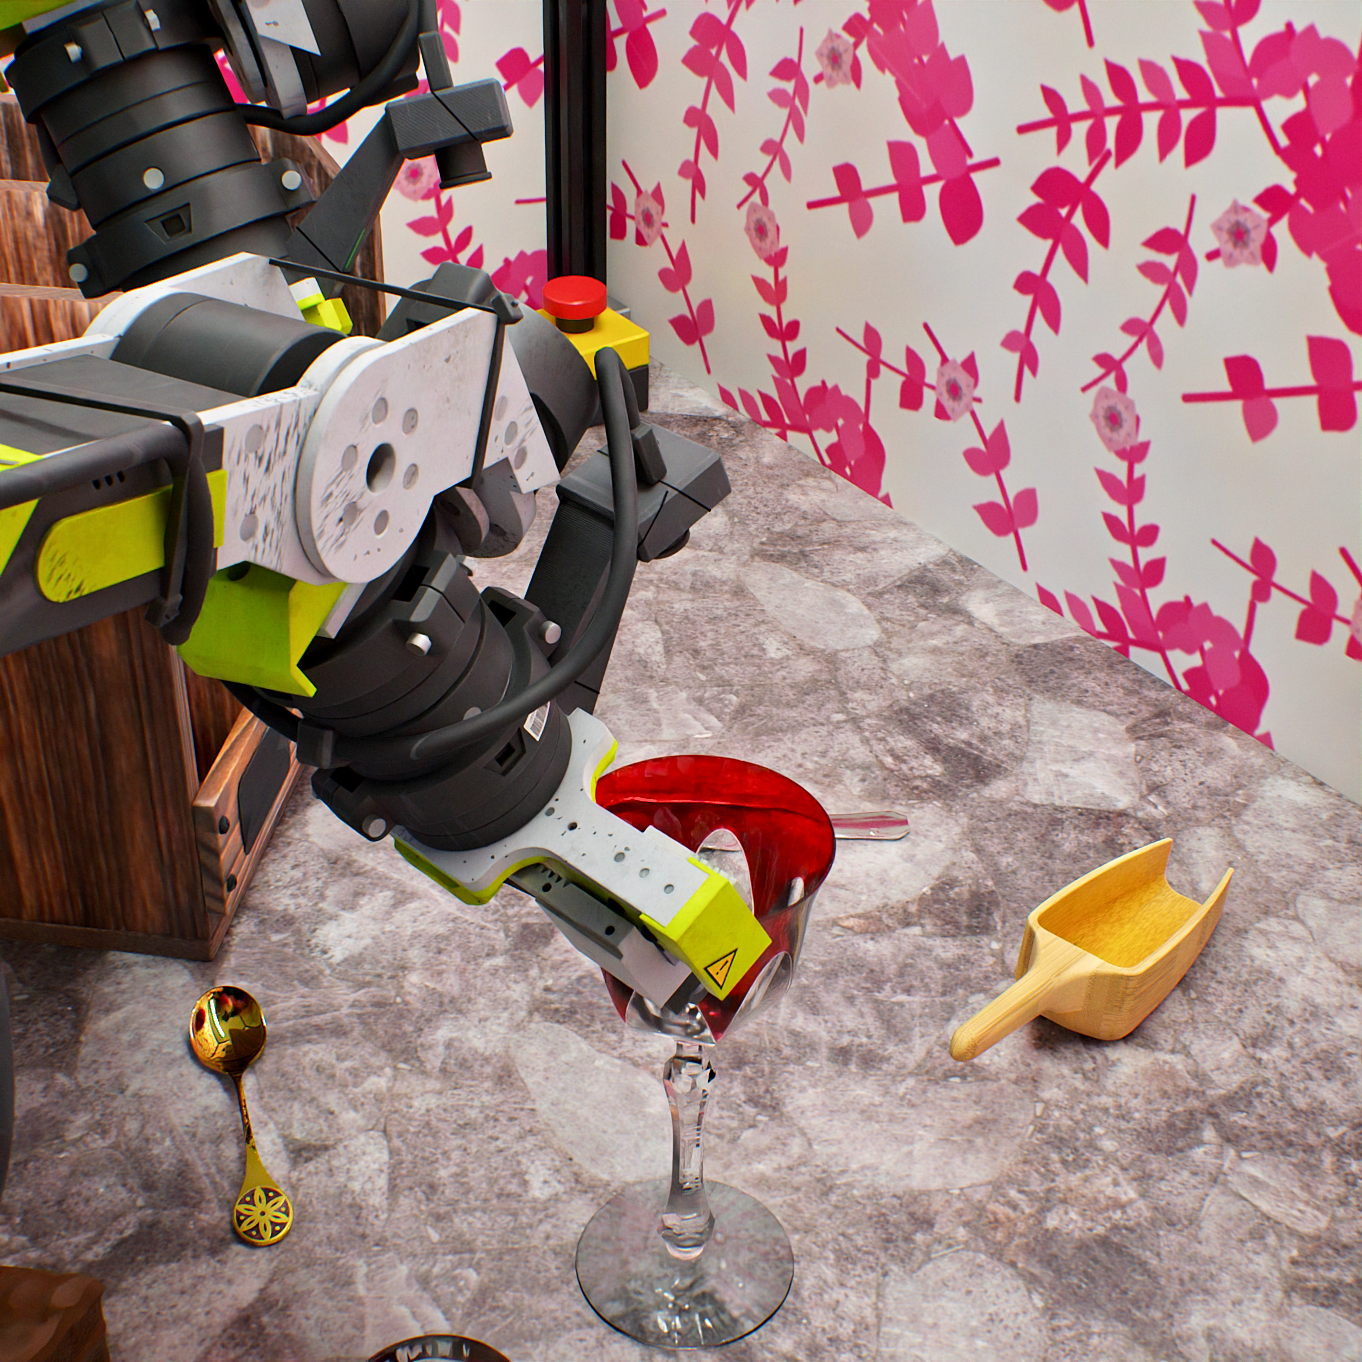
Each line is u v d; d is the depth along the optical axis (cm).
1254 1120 87.8
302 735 56.8
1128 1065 90.2
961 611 119.0
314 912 97.3
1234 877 100.5
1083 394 111.7
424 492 51.5
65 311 89.9
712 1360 77.6
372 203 67.0
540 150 141.2
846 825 102.8
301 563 48.4
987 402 118.1
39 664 86.5
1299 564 103.4
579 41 135.4
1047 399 114.1
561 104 137.9
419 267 139.9
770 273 130.5
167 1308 79.0
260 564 47.0
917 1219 83.2
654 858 57.7
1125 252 106.1
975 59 110.3
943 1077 89.5
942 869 100.6
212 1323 78.5
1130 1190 84.6
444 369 50.7
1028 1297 80.2
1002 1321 79.2
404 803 57.9
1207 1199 84.3
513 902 98.1
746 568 122.3
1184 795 105.6
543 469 56.7
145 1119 86.7
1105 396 110.5
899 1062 90.1
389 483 49.9
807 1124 87.1
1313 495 101.3
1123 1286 80.7
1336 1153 86.4
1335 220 95.2
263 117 68.0
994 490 120.0
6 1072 30.8
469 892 61.2
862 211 121.5
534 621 59.8
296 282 67.3
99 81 64.7
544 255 145.4
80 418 43.7
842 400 128.7
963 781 106.2
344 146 132.4
